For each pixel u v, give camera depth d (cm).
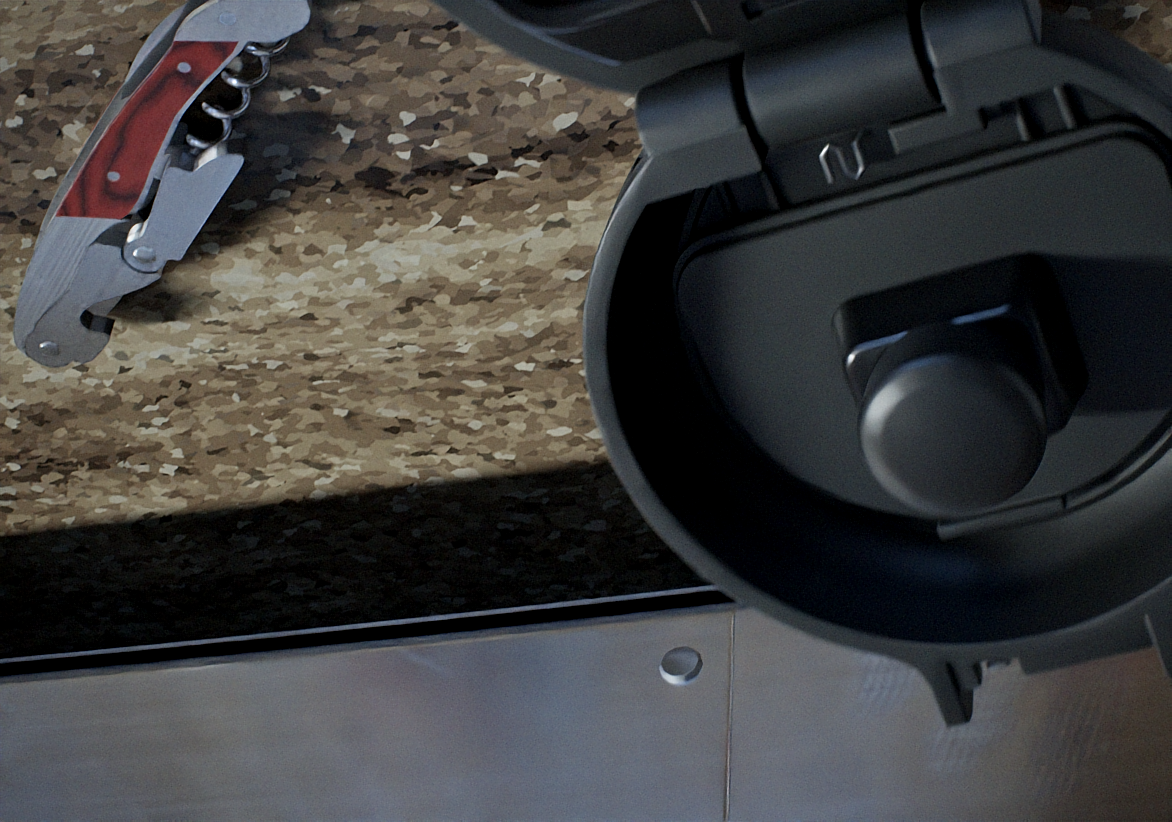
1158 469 21.9
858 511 22.6
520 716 45.1
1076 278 20.6
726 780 43.0
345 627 53.1
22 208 49.8
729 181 21.2
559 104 47.1
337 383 53.1
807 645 44.7
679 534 21.6
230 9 43.8
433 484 55.3
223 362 52.8
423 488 55.5
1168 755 41.0
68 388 53.7
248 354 52.6
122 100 47.2
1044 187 20.3
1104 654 21.6
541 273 50.4
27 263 51.0
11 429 54.8
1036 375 20.0
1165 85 19.0
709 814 42.5
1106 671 42.6
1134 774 40.9
